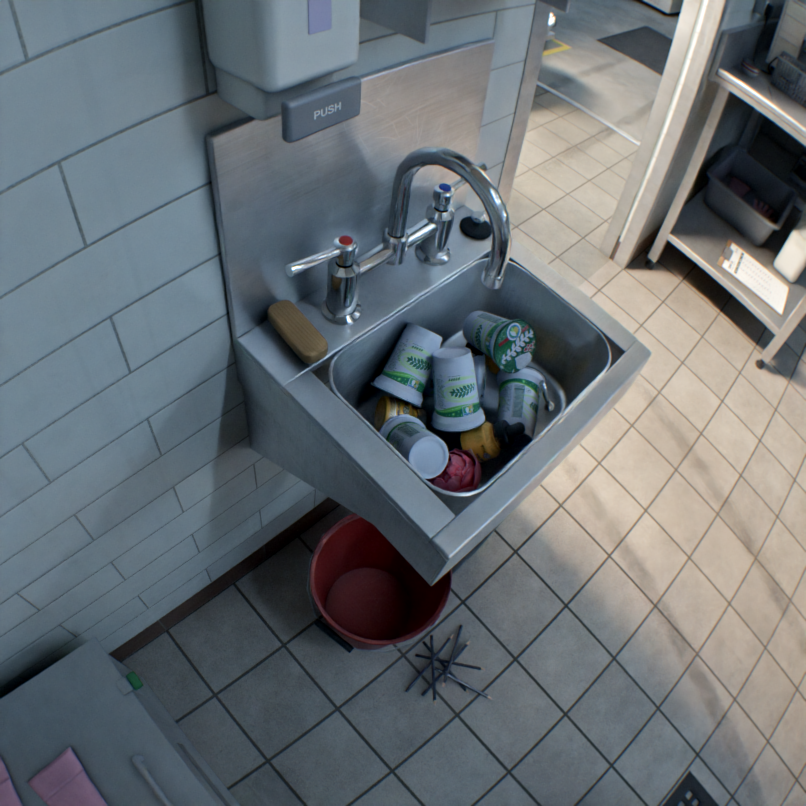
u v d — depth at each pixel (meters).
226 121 0.544
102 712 0.965
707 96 1.397
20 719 0.959
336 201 0.714
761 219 1.675
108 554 1.000
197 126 0.528
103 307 0.622
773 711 1.139
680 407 1.670
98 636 1.221
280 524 1.419
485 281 0.652
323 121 0.476
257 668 1.392
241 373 0.849
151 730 0.947
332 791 1.227
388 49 0.588
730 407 1.654
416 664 1.367
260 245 0.689
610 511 1.519
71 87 0.422
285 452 0.906
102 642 1.258
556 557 1.470
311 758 1.272
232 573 1.453
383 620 1.424
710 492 1.511
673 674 1.261
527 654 1.349
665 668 1.274
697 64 1.230
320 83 0.485
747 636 1.271
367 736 1.288
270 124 0.564
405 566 1.409
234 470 1.076
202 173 0.575
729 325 1.834
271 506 1.304
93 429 0.752
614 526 1.495
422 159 0.619
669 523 1.479
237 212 0.628
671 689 1.241
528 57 0.737
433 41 0.615
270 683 1.371
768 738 1.103
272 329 0.795
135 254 0.599
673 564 1.416
